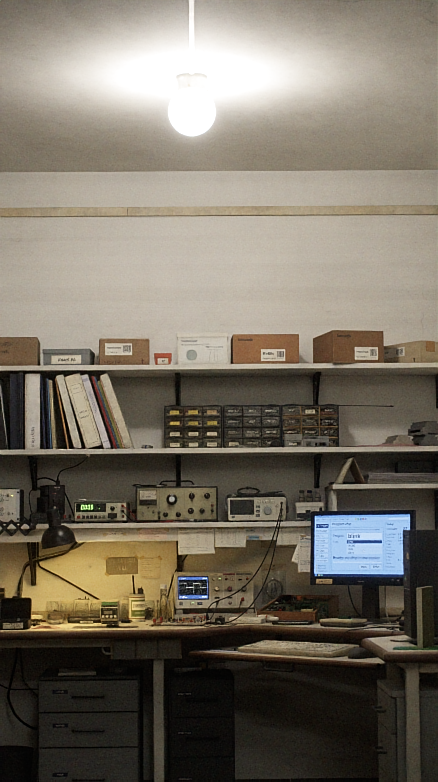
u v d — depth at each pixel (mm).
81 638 6318
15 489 6852
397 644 5395
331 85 5890
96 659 7084
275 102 6117
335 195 7274
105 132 6553
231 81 5826
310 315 7226
